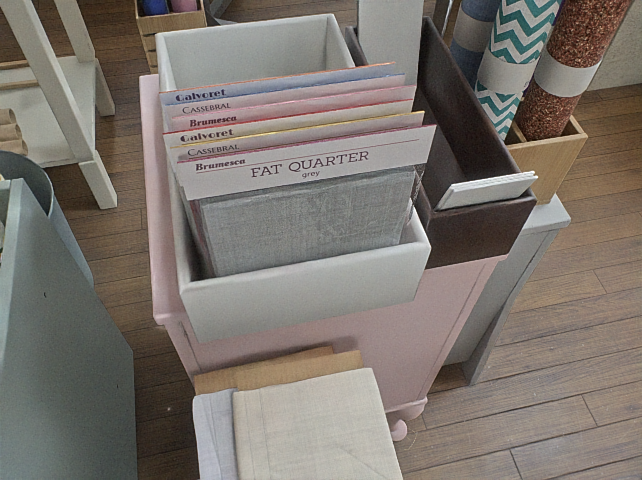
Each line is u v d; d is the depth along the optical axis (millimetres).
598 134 1880
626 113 1945
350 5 2301
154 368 1363
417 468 1239
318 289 524
